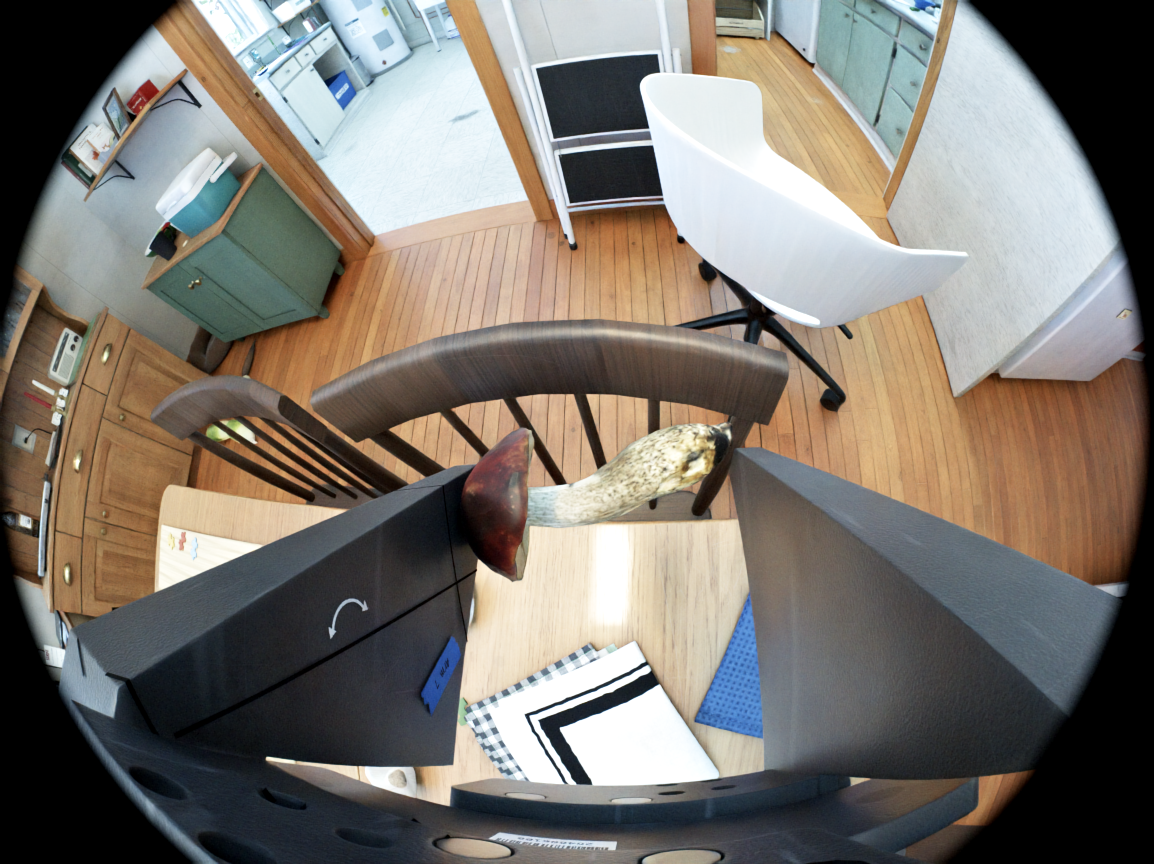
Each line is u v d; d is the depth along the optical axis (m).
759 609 0.076
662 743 0.302
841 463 1.044
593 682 0.334
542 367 0.356
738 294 1.069
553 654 0.366
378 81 2.742
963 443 0.953
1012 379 0.948
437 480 0.090
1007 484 0.860
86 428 0.875
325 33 1.813
